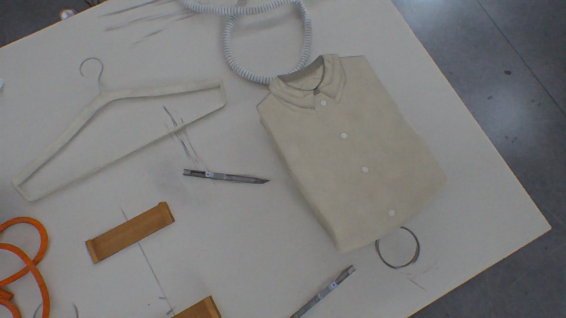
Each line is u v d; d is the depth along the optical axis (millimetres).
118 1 858
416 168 679
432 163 675
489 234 745
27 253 728
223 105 792
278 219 748
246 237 739
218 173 760
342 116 714
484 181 770
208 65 824
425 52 836
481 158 781
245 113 799
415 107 806
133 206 751
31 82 811
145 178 764
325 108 720
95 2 1310
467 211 755
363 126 706
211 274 722
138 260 727
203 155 777
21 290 713
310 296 715
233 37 840
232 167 771
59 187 749
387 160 692
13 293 711
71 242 734
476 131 794
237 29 845
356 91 723
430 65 829
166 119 794
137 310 706
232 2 861
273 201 756
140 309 707
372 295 716
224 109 800
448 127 796
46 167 768
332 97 724
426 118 800
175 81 814
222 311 707
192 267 725
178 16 851
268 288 717
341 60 747
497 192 765
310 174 683
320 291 712
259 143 784
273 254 732
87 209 749
